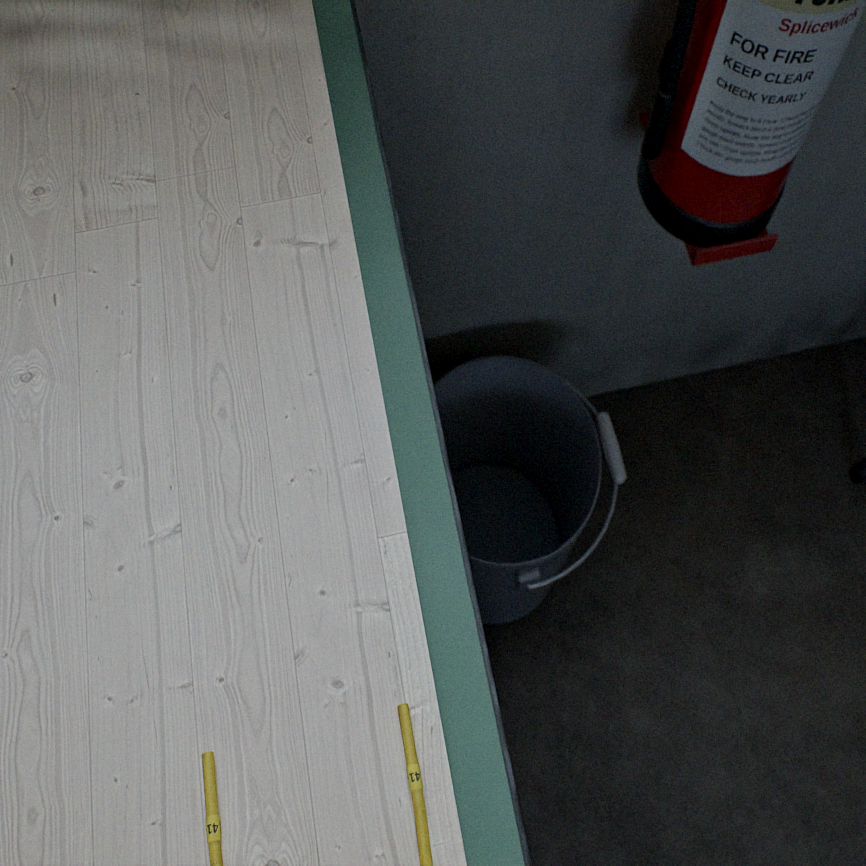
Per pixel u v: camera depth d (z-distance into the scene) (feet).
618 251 3.995
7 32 2.121
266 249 1.881
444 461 1.712
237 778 1.466
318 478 1.677
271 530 1.636
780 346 5.012
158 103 2.038
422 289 3.899
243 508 1.652
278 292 1.839
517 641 4.431
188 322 1.809
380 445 1.705
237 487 1.669
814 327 4.928
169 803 1.450
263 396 1.744
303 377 1.762
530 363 4.088
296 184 1.950
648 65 3.180
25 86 2.055
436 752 1.485
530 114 3.239
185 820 1.441
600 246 3.938
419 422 1.733
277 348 1.787
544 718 4.286
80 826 1.436
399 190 3.395
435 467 1.696
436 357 4.339
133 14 2.148
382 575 1.604
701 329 4.680
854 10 2.414
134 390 1.747
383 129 3.142
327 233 1.899
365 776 1.469
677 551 4.622
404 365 1.782
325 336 1.799
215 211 1.919
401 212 3.492
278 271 1.860
